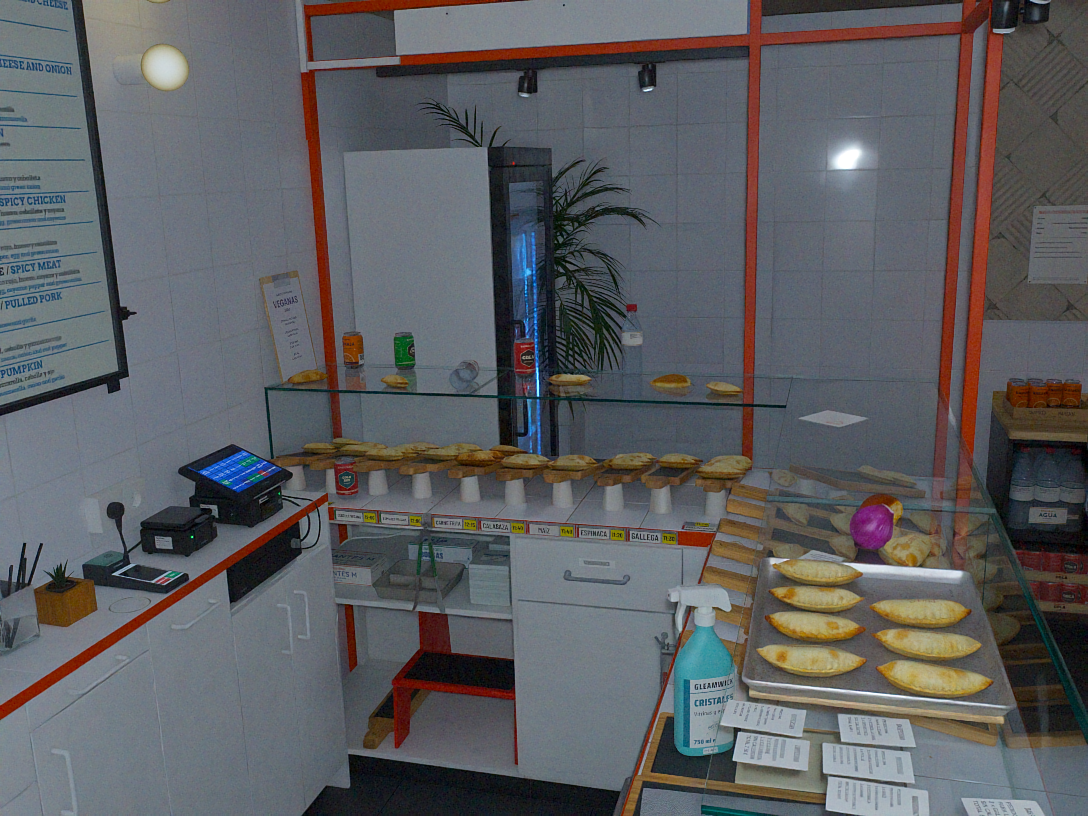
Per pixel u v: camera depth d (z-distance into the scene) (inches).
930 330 162.54
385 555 124.33
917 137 156.57
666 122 166.06
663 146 167.07
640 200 170.09
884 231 160.97
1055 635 152.83
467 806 117.70
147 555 96.33
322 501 112.59
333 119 135.67
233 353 115.01
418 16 120.44
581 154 170.95
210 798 94.03
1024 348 159.42
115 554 90.52
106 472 95.46
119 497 95.02
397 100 155.01
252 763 100.82
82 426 92.17
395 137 154.81
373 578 121.36
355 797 119.99
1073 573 150.76
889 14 153.70
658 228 170.36
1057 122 151.03
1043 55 149.52
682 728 62.56
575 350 179.15
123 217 96.44
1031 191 154.08
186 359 106.67
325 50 132.89
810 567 58.86
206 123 108.53
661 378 115.40
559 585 108.40
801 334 168.08
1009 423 149.56
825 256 164.23
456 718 127.76
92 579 89.22
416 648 141.73
